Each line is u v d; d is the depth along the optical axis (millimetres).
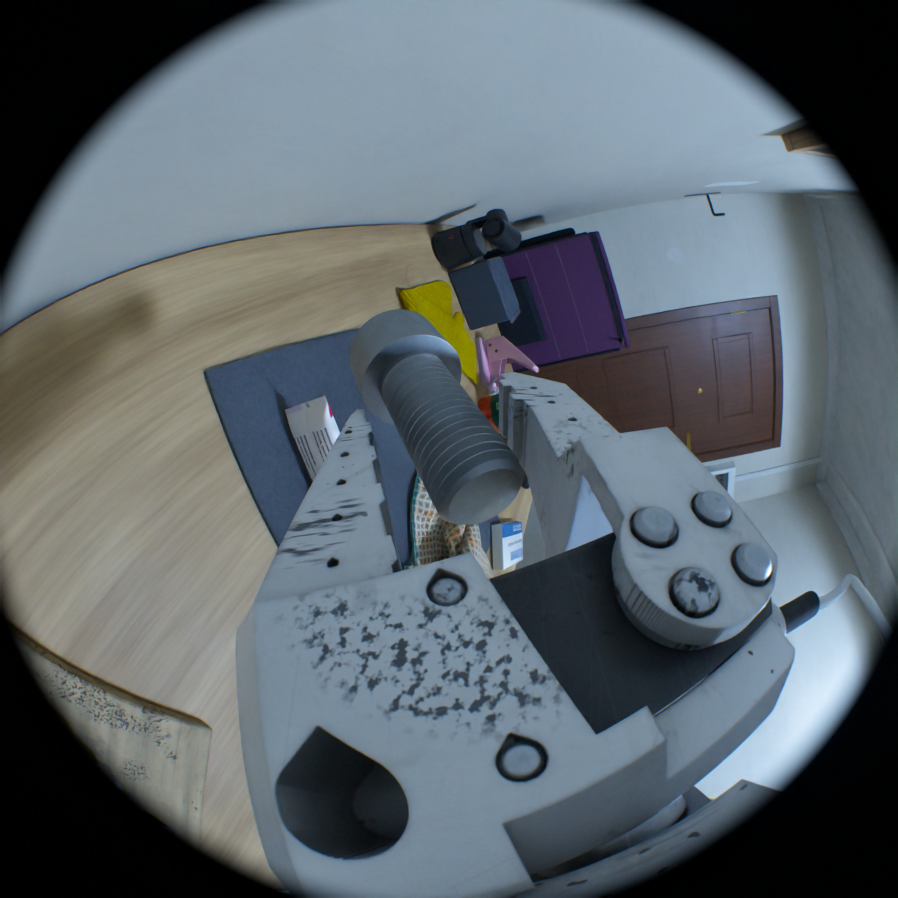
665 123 217
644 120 212
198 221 161
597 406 2101
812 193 846
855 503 1183
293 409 252
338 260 339
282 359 259
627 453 50
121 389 145
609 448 51
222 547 194
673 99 153
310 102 102
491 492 75
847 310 1023
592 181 555
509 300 629
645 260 1586
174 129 67
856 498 1186
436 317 490
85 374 122
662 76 115
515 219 975
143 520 149
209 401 202
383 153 201
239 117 86
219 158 109
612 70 117
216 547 190
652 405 1978
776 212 1104
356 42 68
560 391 93
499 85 135
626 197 977
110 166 58
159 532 157
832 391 1391
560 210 1029
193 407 191
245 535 212
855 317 960
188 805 84
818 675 794
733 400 1765
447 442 76
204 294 200
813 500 1646
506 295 617
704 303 1574
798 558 1420
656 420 2014
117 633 114
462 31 76
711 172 527
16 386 78
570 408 84
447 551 414
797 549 1471
